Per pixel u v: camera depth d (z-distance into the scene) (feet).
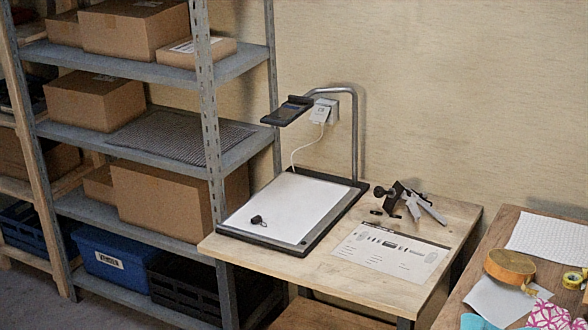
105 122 8.224
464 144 7.042
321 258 6.530
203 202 7.836
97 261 9.446
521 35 6.247
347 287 6.116
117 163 8.316
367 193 7.574
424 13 6.646
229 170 7.434
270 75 7.910
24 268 10.698
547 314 4.751
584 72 6.089
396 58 7.016
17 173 9.753
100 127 8.308
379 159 7.665
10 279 10.446
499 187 7.046
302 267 6.416
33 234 10.701
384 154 7.602
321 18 7.260
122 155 7.878
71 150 9.887
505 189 7.020
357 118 7.247
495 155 6.914
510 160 6.851
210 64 6.710
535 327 4.709
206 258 7.908
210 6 7.937
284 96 7.960
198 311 8.687
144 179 8.077
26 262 10.139
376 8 6.885
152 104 9.063
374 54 7.126
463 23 6.487
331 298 9.003
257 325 9.302
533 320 4.752
